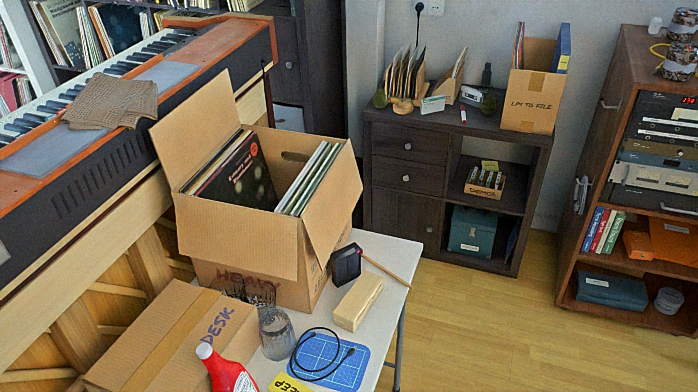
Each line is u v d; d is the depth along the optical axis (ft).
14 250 2.858
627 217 7.033
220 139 4.377
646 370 6.417
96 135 3.355
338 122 8.279
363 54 7.426
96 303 3.913
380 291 4.348
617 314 6.848
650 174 5.522
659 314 6.833
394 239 4.934
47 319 3.261
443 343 6.808
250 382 3.507
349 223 4.899
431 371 6.473
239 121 4.641
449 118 6.647
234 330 3.576
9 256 2.833
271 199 4.925
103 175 3.386
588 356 6.599
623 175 5.612
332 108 7.874
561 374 6.399
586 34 6.561
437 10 6.921
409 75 6.829
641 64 5.256
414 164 7.098
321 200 3.848
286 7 6.696
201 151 4.132
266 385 3.706
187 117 3.905
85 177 3.242
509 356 6.625
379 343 3.976
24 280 3.032
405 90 6.935
